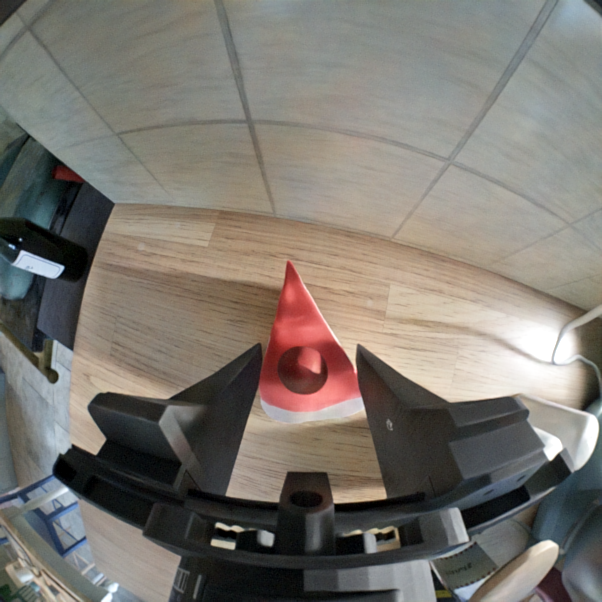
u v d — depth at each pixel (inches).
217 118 3.92
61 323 9.92
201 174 6.13
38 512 19.71
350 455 6.81
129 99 3.16
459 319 7.44
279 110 3.60
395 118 3.21
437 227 6.18
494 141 2.77
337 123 3.69
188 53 2.31
